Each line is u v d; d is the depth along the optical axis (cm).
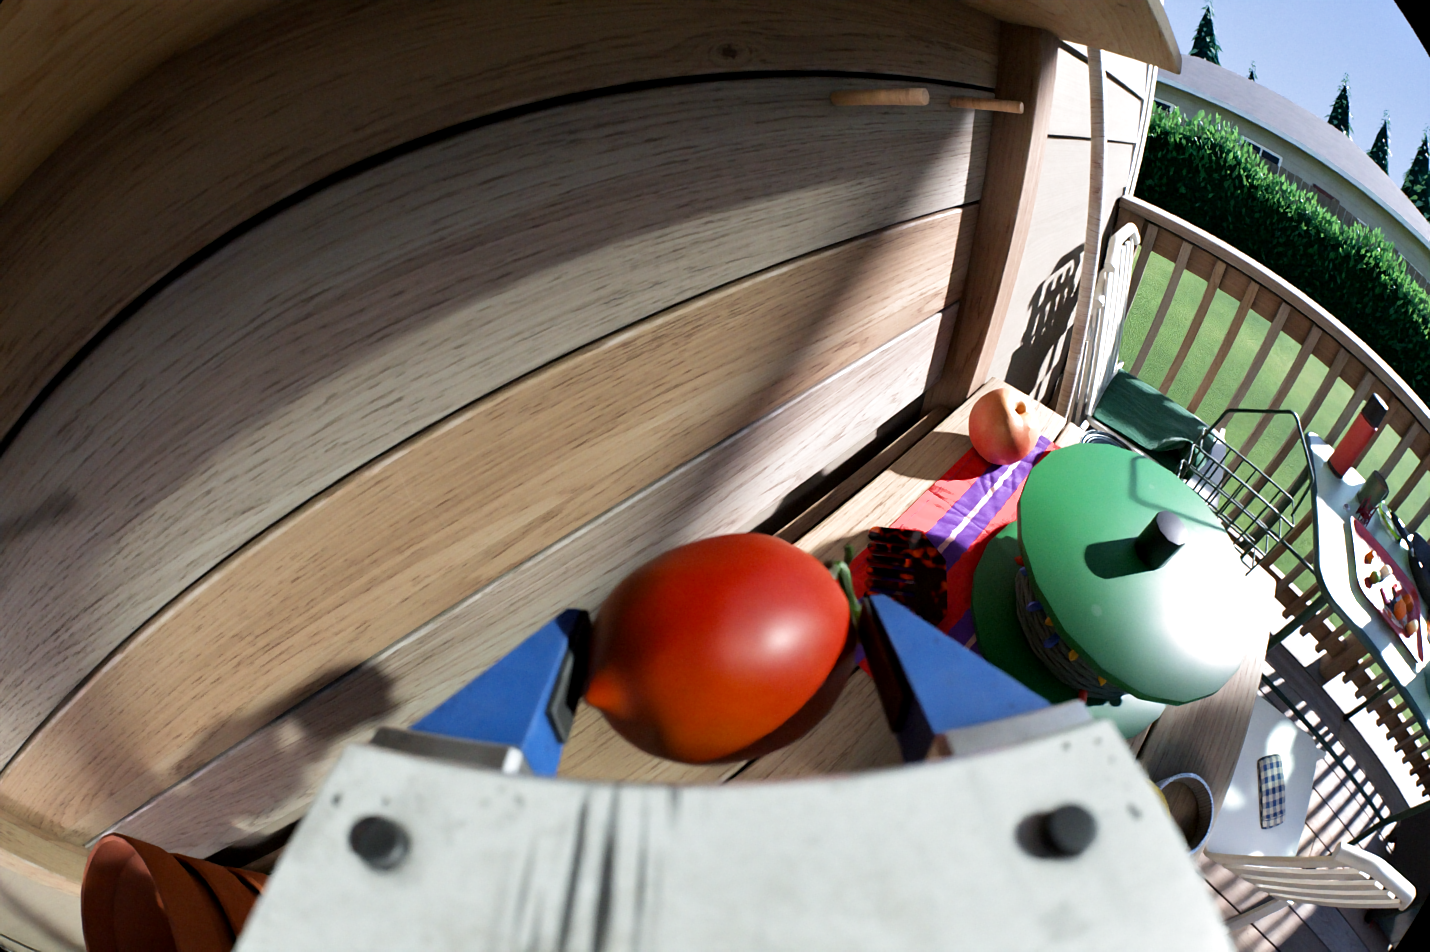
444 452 21.9
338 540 20.2
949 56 25.7
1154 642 21.7
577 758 31.9
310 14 7.7
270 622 19.2
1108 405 94.9
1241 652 18.9
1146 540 25.3
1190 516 27.3
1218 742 22.4
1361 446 44.0
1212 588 22.8
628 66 16.1
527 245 18.8
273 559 18.0
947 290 45.6
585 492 29.8
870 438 61.1
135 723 13.8
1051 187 57.9
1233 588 22.2
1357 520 42.5
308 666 22.2
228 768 20.3
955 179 35.3
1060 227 71.2
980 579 37.7
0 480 5.3
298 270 13.2
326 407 16.8
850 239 32.6
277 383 14.7
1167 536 23.4
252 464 15.4
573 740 32.9
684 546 11.1
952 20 23.4
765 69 19.7
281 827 30.5
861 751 30.5
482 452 23.4
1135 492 29.9
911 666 8.4
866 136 26.4
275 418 15.3
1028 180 35.8
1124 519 28.4
